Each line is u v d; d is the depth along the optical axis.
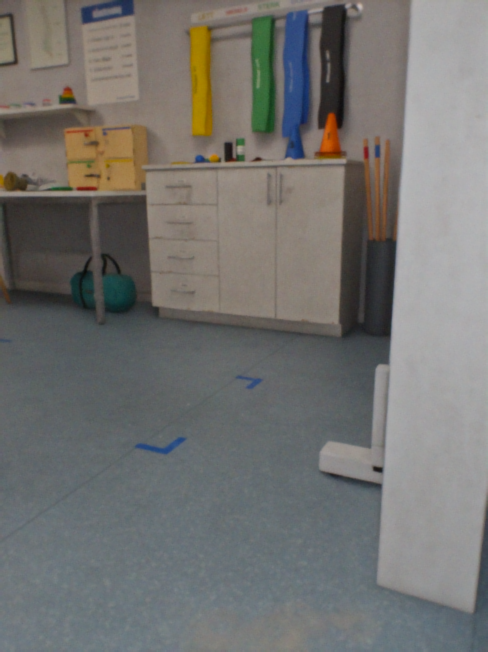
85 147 3.563
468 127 0.833
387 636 0.963
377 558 1.165
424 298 0.919
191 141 3.412
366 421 1.845
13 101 3.968
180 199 3.044
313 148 3.087
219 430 1.787
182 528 1.274
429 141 0.861
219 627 0.986
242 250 2.947
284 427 1.805
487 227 0.853
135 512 1.339
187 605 1.039
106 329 3.086
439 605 1.033
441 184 0.868
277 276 2.891
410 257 0.914
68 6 3.584
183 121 3.405
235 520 1.303
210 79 3.265
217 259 3.027
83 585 1.094
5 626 0.993
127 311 3.534
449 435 0.953
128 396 2.087
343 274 2.785
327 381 2.228
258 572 1.126
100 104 3.646
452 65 0.824
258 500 1.385
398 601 1.044
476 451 0.938
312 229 2.749
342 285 2.789
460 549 0.991
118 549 1.202
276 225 2.829
